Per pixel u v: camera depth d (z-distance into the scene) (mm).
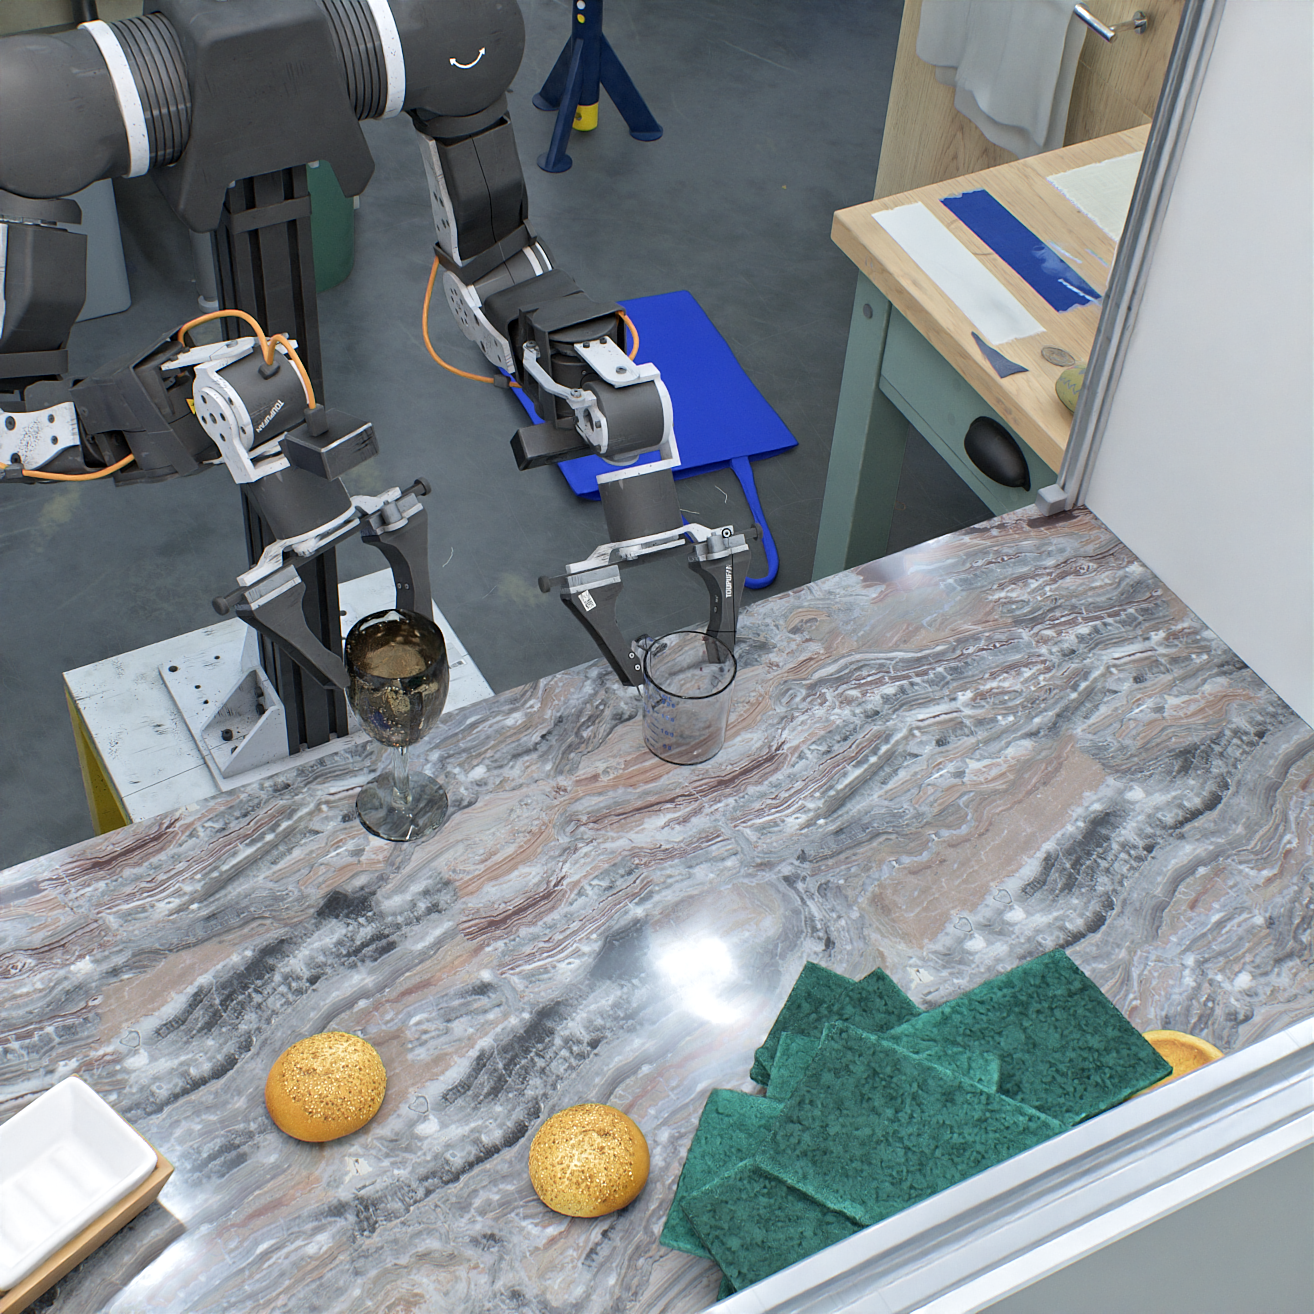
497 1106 1366
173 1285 1273
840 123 3687
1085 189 2237
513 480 2991
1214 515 1660
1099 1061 1318
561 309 1601
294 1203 1313
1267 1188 486
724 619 1572
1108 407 1732
